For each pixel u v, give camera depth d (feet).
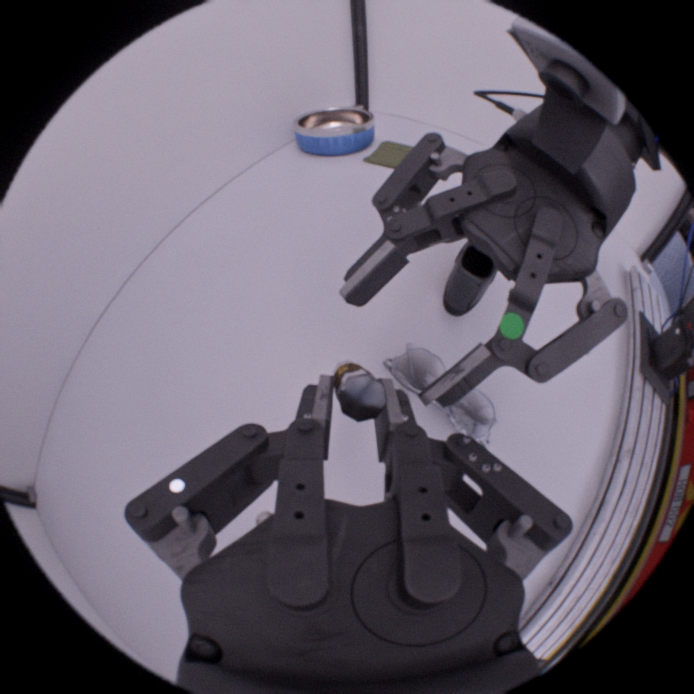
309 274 1.152
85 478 0.811
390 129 1.721
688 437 1.725
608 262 1.174
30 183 0.288
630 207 1.018
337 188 1.382
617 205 0.203
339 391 0.352
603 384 0.894
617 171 0.170
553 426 0.857
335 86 1.527
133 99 0.528
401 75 1.419
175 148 1.001
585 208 0.248
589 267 0.267
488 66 0.931
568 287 1.094
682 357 0.513
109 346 1.085
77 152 0.470
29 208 0.370
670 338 0.597
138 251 1.220
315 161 1.523
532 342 0.993
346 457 0.876
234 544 0.168
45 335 0.792
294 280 1.144
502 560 0.174
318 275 1.148
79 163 0.528
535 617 0.457
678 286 1.832
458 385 0.378
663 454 2.357
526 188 0.303
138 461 0.868
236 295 1.134
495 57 0.808
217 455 0.249
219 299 1.133
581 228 0.264
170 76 0.582
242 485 0.289
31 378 0.732
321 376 0.426
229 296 1.135
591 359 0.944
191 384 0.991
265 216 1.321
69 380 1.022
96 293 1.070
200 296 1.147
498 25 0.458
